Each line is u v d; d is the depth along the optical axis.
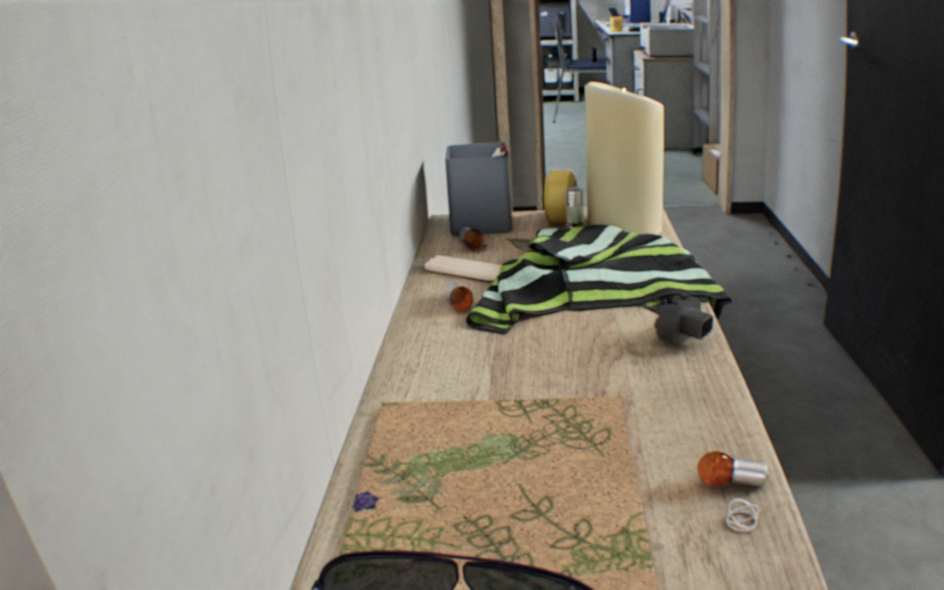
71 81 0.216
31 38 0.191
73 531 0.208
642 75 4.696
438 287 0.784
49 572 0.190
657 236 0.816
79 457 0.217
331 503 0.476
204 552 0.302
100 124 0.236
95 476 0.225
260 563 0.365
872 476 1.728
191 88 0.307
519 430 0.532
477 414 0.555
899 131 1.850
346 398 0.554
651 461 0.494
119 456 0.242
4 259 0.184
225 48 0.342
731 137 3.471
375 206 0.671
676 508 0.447
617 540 0.420
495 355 0.645
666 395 0.567
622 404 0.561
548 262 0.773
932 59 1.613
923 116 1.705
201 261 0.318
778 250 3.153
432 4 1.064
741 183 3.561
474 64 1.764
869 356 2.127
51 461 0.201
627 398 0.568
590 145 0.852
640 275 0.751
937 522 1.519
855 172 2.162
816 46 2.668
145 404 0.264
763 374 2.246
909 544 1.476
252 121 0.380
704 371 0.594
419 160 0.922
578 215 0.874
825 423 1.971
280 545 0.396
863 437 1.885
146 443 0.262
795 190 3.083
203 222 0.321
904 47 1.750
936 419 1.707
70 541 0.205
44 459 0.197
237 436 0.349
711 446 0.502
